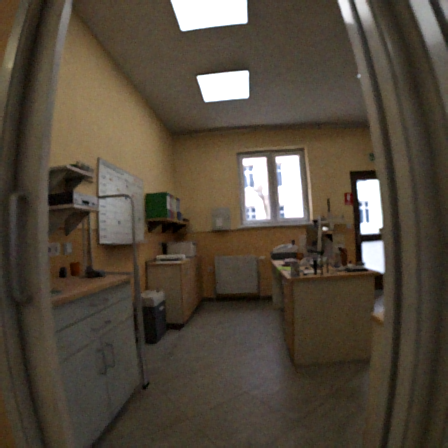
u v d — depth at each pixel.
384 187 0.598
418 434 0.440
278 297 3.522
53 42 0.687
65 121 1.615
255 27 1.977
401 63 0.488
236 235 4.219
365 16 0.538
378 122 0.589
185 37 2.079
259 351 2.214
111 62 2.232
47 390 0.629
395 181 0.543
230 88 2.954
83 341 1.048
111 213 2.222
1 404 0.597
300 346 1.861
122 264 2.416
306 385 1.582
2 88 0.632
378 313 0.890
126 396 1.355
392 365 0.539
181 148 4.410
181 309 2.902
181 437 1.154
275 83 2.899
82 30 1.717
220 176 4.299
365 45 0.571
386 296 0.601
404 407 0.465
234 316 3.334
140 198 2.893
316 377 1.667
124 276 1.509
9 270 0.633
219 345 2.407
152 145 3.401
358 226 4.062
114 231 2.261
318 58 2.385
